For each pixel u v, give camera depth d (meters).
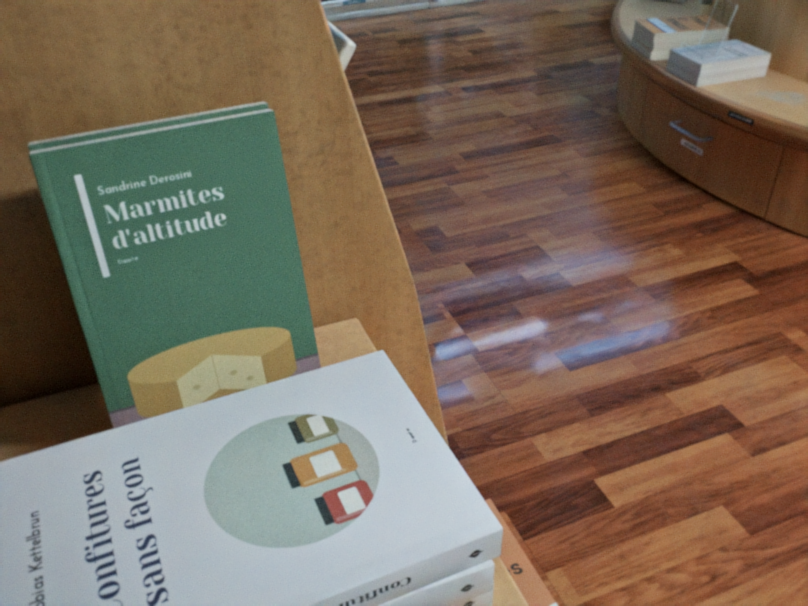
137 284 0.469
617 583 1.146
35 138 0.480
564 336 1.631
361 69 3.047
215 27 0.484
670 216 2.035
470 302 1.740
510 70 2.993
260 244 0.491
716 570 1.160
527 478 1.316
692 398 1.466
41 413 0.553
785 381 1.499
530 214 2.062
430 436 0.432
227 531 0.382
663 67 2.141
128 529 0.385
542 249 1.917
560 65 3.026
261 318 0.507
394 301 0.659
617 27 2.460
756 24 2.123
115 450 0.429
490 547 0.384
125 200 0.451
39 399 0.565
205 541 0.378
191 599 0.352
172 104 0.500
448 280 1.815
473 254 1.906
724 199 2.081
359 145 0.567
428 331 1.657
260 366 0.517
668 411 1.439
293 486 0.405
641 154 2.348
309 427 0.440
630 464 1.335
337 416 0.447
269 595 0.353
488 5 3.765
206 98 0.506
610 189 2.167
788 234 1.945
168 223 0.465
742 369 1.531
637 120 2.400
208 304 0.490
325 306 0.635
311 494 0.400
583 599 1.126
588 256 1.885
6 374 0.560
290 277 0.505
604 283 1.788
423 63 3.087
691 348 1.588
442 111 2.669
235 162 0.468
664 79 2.109
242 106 0.478
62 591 0.357
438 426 0.767
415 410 0.449
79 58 0.465
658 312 1.691
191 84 0.498
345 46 0.550
